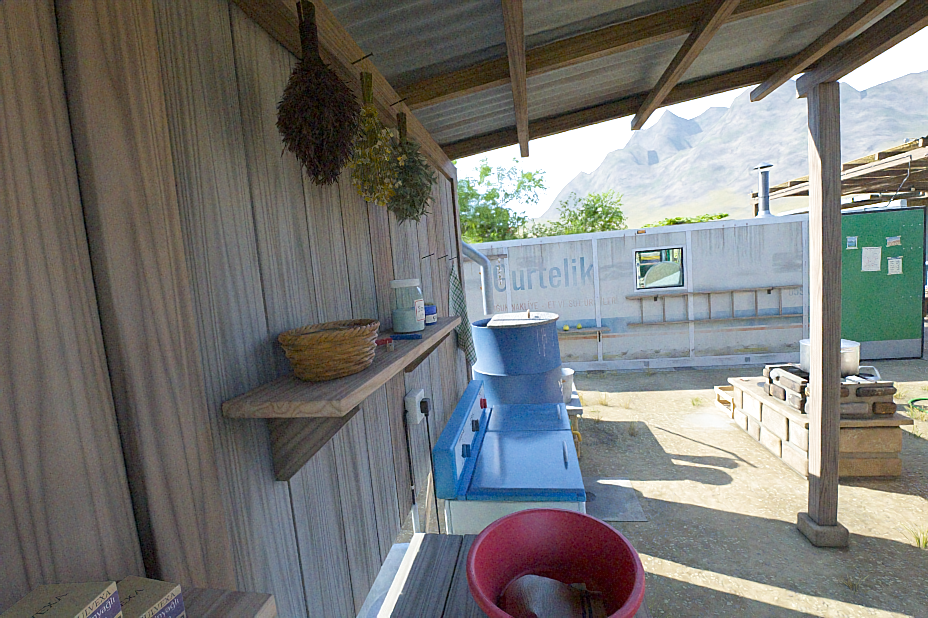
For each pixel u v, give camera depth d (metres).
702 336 5.348
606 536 0.893
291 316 0.666
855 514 2.194
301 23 0.573
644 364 5.501
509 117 1.926
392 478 1.056
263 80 0.630
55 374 0.330
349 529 0.810
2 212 0.301
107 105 0.371
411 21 1.078
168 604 0.296
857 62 1.608
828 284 1.881
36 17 0.329
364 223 0.988
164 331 0.417
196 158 0.492
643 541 2.155
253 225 0.595
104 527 0.359
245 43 0.592
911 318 4.796
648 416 3.845
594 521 0.926
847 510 2.234
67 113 0.351
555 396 2.410
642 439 3.372
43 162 0.331
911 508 2.190
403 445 1.154
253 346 0.573
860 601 1.652
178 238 0.441
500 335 2.327
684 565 1.958
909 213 4.683
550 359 2.373
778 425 2.811
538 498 1.204
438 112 1.699
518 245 5.614
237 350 0.541
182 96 0.476
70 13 0.345
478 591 0.748
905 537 1.981
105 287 0.368
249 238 0.579
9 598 0.288
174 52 0.467
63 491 0.329
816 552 1.951
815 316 1.945
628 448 3.235
